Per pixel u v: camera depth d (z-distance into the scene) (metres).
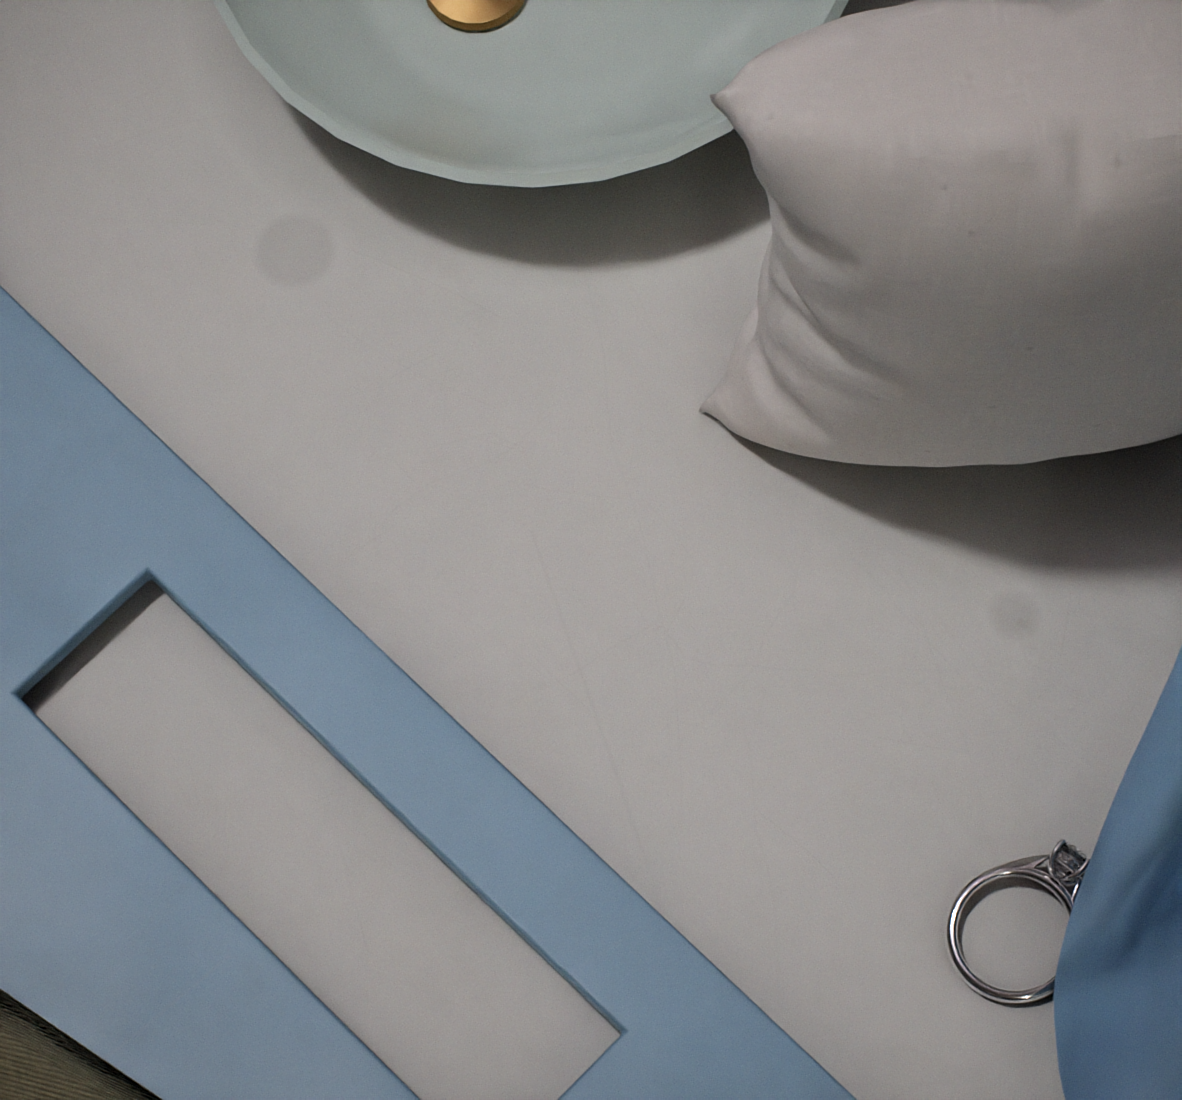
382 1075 0.445
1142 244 0.404
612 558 0.481
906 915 0.460
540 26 0.510
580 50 0.508
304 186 0.505
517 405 0.490
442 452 0.488
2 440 0.481
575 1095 0.444
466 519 0.483
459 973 0.457
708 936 0.459
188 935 0.452
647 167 0.478
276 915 0.461
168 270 0.500
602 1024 0.454
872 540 0.482
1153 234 0.403
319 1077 0.445
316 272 0.499
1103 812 0.465
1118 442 0.460
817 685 0.473
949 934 0.456
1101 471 0.486
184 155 0.507
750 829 0.465
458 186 0.505
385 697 0.466
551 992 0.456
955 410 0.438
